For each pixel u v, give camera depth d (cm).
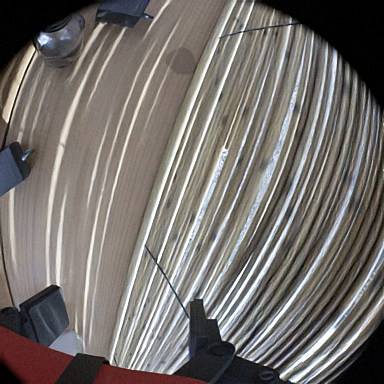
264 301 10.1
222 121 14.8
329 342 6.1
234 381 5.4
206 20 15.6
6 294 20.1
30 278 21.2
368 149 5.7
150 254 21.9
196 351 7.2
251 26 11.7
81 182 19.7
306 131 8.8
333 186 7.5
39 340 7.9
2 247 18.3
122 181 21.6
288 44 9.0
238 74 13.4
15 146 13.4
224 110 14.9
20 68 11.0
